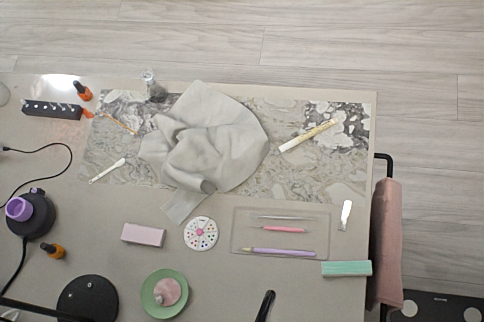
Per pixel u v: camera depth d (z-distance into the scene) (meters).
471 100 1.919
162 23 2.260
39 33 2.340
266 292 1.026
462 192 1.798
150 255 1.093
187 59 2.171
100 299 1.055
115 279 1.084
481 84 1.937
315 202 1.082
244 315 1.019
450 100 1.931
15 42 2.341
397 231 1.161
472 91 1.932
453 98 1.932
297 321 1.001
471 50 1.995
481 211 1.765
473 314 1.628
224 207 1.108
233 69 2.120
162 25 2.256
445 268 1.713
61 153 1.216
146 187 1.152
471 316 1.626
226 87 1.218
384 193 1.177
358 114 1.142
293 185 1.103
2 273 1.126
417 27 2.067
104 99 1.254
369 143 1.114
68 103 1.266
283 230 1.060
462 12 2.063
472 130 1.876
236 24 2.201
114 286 1.072
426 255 1.737
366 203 1.067
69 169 1.198
